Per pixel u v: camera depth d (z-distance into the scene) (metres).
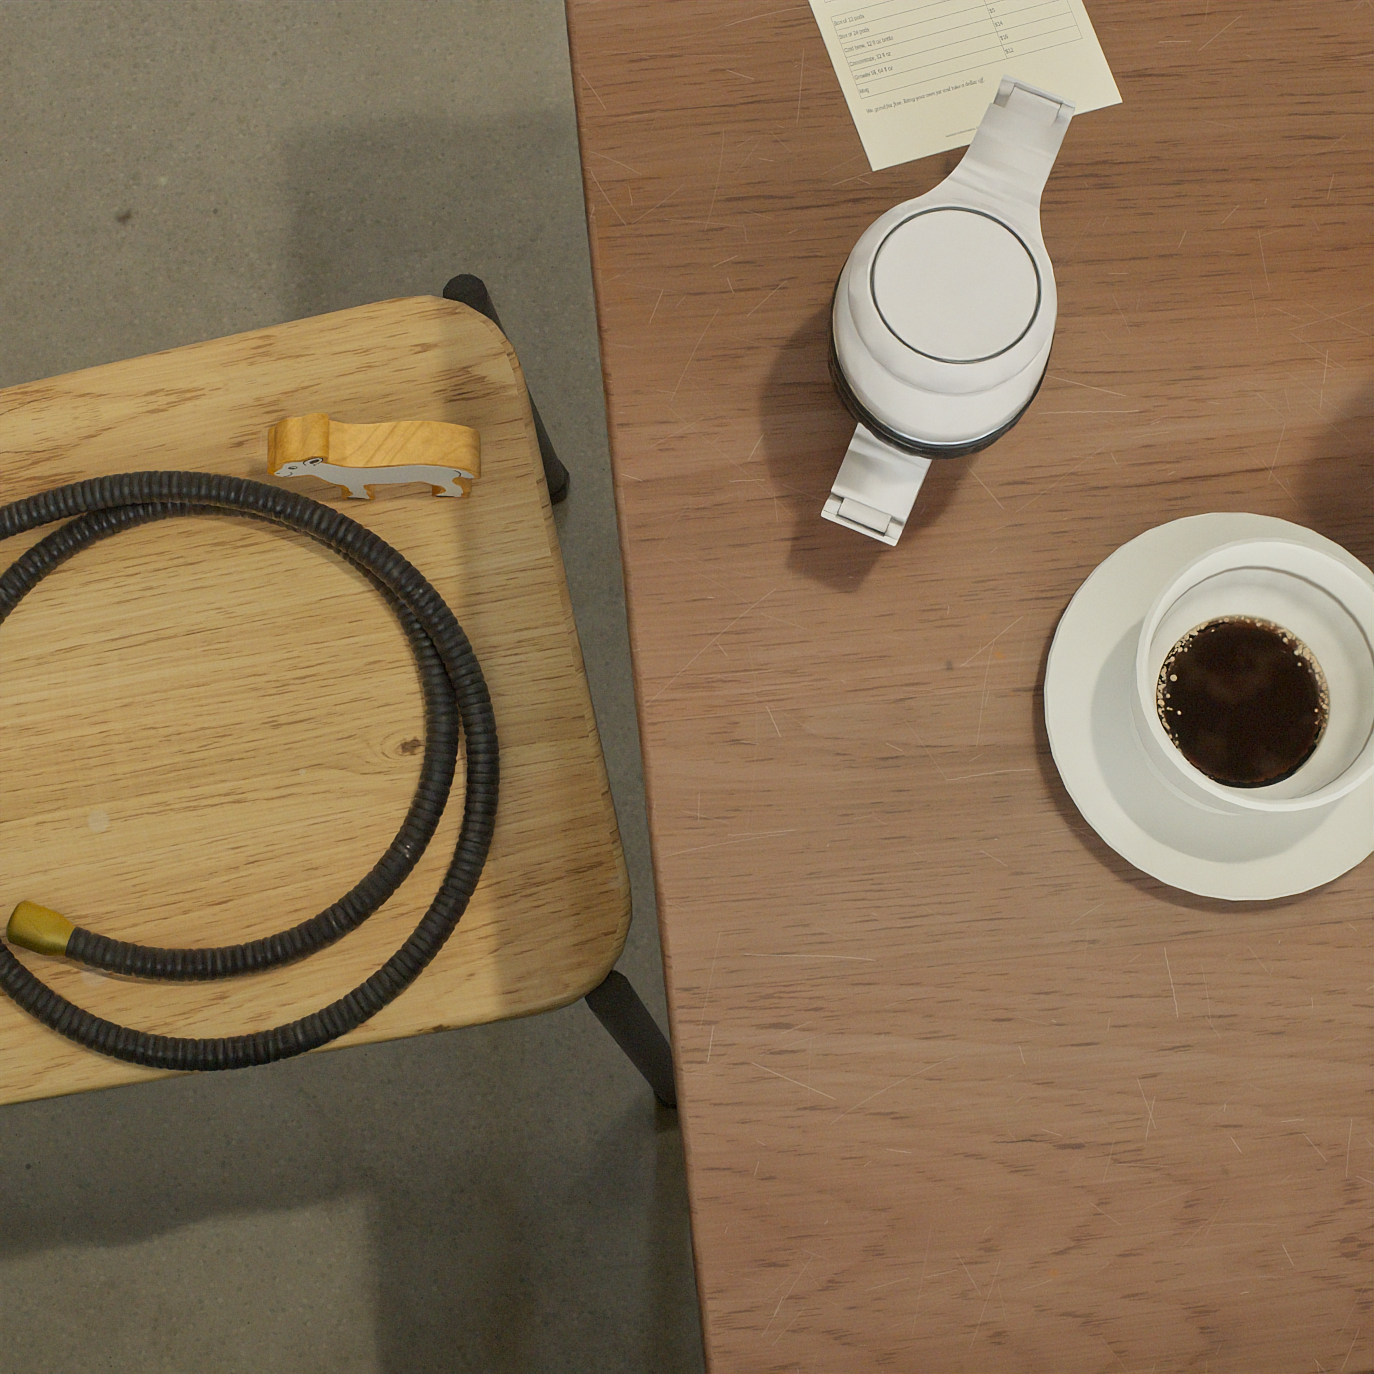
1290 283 1.014
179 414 1.290
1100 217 1.017
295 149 1.800
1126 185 1.020
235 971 1.226
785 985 0.958
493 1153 1.674
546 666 1.270
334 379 1.295
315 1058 1.683
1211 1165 0.949
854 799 0.972
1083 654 0.971
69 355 1.768
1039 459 0.998
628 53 1.026
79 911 1.243
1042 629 0.985
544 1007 1.240
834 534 0.991
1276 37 1.034
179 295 1.778
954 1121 0.950
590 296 1.784
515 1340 1.652
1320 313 1.012
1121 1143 0.950
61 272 1.780
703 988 0.957
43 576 1.264
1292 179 1.022
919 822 0.971
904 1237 0.942
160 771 1.256
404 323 1.301
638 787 1.721
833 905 0.964
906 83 1.025
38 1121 1.671
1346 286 1.014
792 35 1.029
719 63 1.026
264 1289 1.655
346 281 1.782
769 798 0.971
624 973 1.698
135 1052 1.216
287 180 1.795
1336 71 1.032
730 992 0.957
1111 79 1.027
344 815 1.254
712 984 0.958
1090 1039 0.957
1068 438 1.000
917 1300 0.938
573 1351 1.652
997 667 0.982
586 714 1.266
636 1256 1.664
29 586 1.261
